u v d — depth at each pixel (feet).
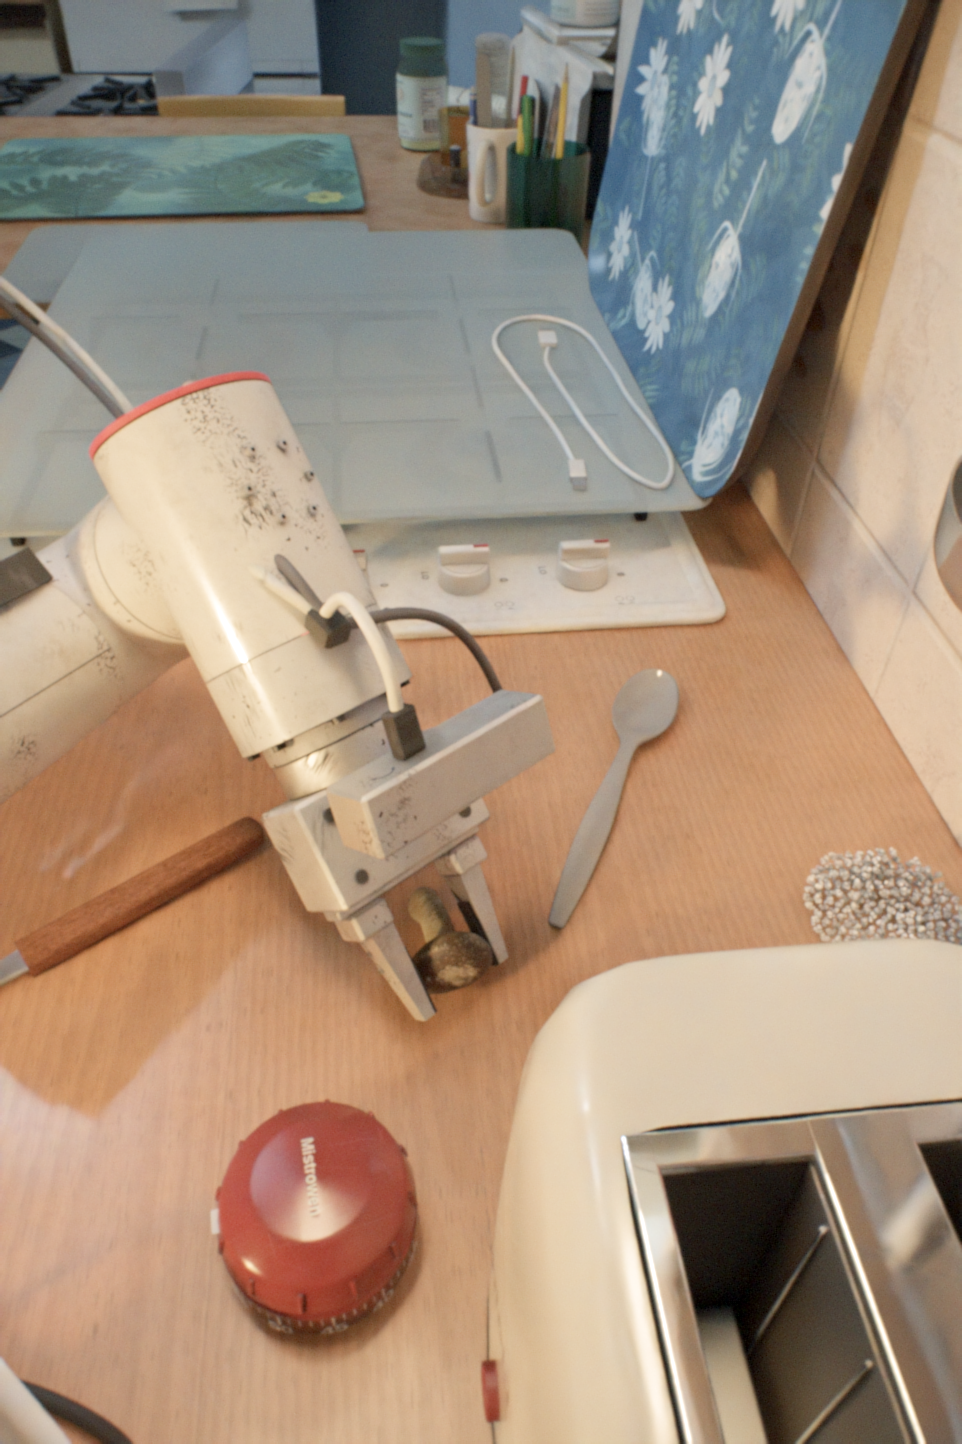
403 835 1.160
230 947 1.535
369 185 4.595
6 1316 1.158
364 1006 1.464
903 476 1.817
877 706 1.963
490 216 4.187
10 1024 1.432
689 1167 0.672
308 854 1.324
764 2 2.172
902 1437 0.573
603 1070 0.723
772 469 2.413
